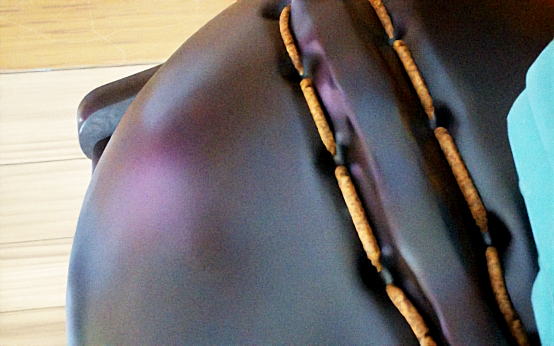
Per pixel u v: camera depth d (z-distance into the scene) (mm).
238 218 101
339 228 95
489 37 103
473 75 100
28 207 1394
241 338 97
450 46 102
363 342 90
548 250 65
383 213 93
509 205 93
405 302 91
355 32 105
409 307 90
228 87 110
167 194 107
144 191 111
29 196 1380
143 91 126
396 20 107
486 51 102
